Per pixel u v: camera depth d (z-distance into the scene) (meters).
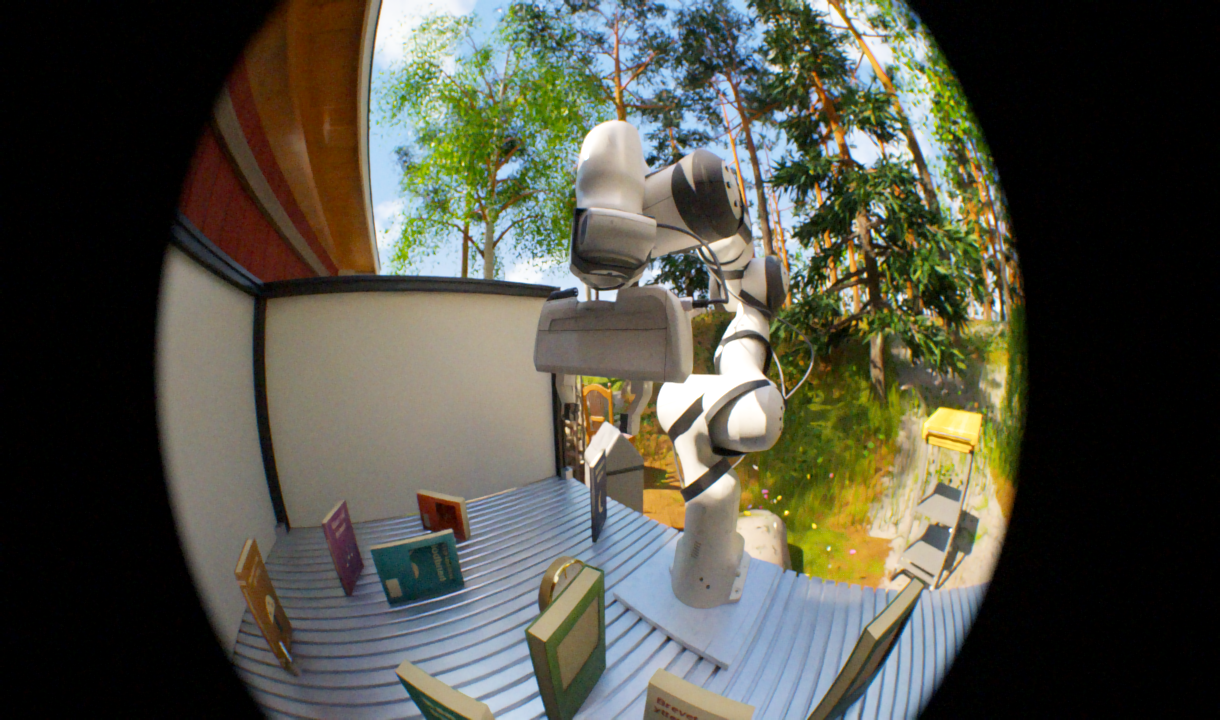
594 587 0.291
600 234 0.219
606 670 0.319
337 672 0.155
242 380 0.285
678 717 0.144
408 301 0.765
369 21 0.280
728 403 0.391
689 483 0.453
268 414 0.407
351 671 0.178
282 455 0.438
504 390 1.005
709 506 0.416
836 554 1.182
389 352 0.726
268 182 0.329
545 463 1.120
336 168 0.823
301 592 0.251
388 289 0.695
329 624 0.234
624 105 5.595
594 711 0.243
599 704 0.261
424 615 0.380
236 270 0.208
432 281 0.793
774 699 0.180
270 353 0.420
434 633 0.344
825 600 0.305
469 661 0.307
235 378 0.248
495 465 0.974
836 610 0.267
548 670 0.212
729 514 0.409
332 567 0.386
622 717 0.230
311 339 0.535
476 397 0.932
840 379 3.011
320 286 0.527
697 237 0.247
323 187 0.846
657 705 0.162
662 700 0.159
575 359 0.297
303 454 0.500
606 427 2.013
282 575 0.245
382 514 0.679
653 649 0.348
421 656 0.283
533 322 1.086
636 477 1.840
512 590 0.502
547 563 0.602
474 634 0.368
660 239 0.324
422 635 0.329
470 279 0.874
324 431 0.563
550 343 0.324
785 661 0.241
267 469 0.369
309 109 0.414
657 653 0.348
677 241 0.315
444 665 0.283
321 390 0.562
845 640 0.195
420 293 0.792
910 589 0.088
